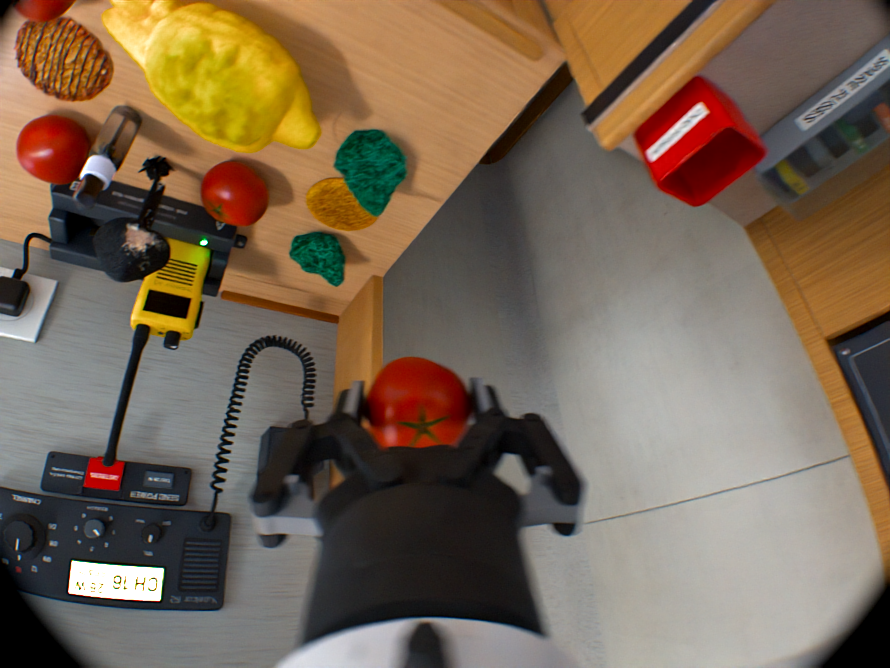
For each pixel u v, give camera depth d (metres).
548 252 1.117
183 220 0.464
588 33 0.364
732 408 0.661
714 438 0.673
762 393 0.629
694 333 0.746
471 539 0.130
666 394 0.764
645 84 0.285
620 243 0.930
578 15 0.382
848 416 0.320
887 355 0.307
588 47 0.360
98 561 0.392
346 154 0.419
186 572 0.431
